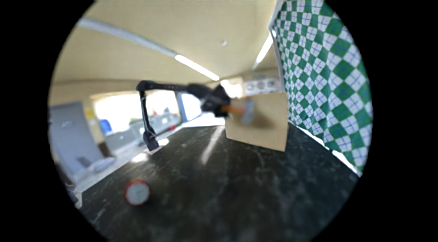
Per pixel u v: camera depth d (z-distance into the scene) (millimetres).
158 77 3238
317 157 219
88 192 166
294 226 79
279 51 562
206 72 4015
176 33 1217
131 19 606
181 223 149
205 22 1091
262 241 79
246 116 286
